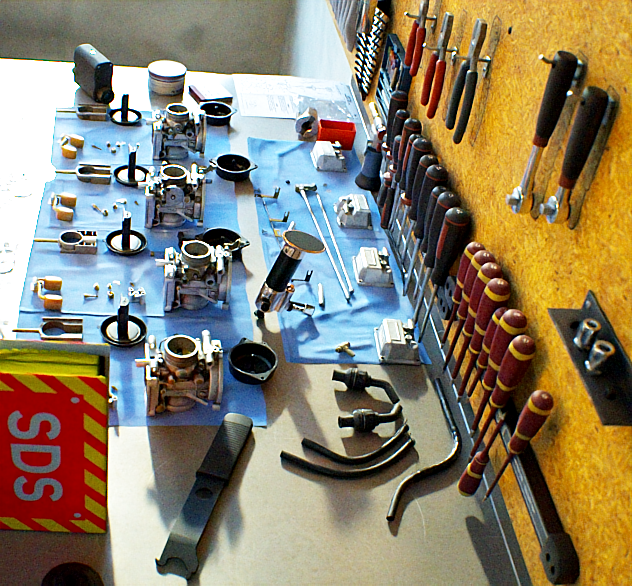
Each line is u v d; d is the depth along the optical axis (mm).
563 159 965
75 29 3398
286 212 1722
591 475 929
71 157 1756
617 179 907
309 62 2921
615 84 916
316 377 1374
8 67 2043
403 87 1654
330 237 1677
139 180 1721
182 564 1074
